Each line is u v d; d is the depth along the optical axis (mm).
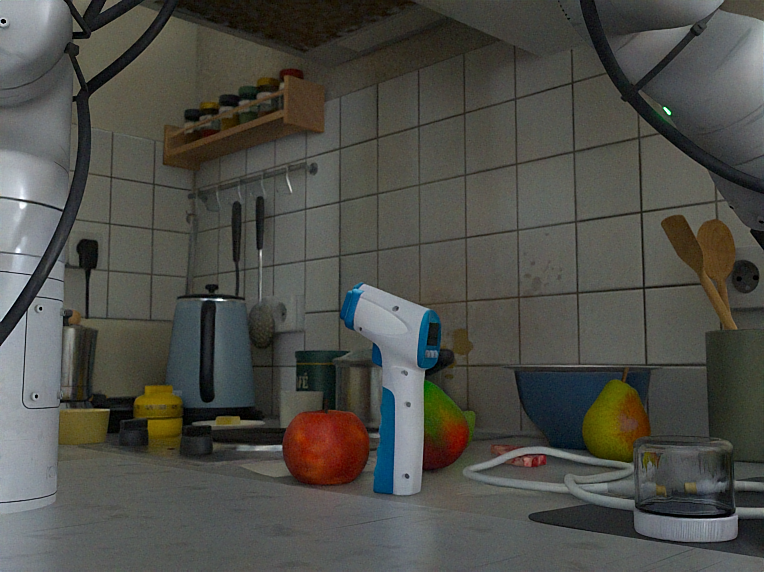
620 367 948
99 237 1715
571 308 1171
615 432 820
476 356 1288
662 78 470
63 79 541
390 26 1389
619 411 828
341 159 1549
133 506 476
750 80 441
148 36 551
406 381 644
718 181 496
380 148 1475
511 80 1275
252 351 1710
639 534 483
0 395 455
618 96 1140
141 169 1836
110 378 1521
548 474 768
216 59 1899
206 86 1922
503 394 1246
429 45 1417
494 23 1112
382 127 1475
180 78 1931
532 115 1242
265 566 332
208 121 1731
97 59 1792
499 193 1277
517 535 393
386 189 1457
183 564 336
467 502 609
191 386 1367
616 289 1123
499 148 1283
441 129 1373
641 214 1104
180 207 1897
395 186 1441
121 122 1820
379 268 1456
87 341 1185
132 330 1561
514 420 1228
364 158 1504
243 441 967
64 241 452
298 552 357
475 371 1287
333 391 1406
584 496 593
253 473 777
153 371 1581
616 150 1137
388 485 642
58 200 496
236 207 1694
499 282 1265
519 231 1245
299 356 1424
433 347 657
